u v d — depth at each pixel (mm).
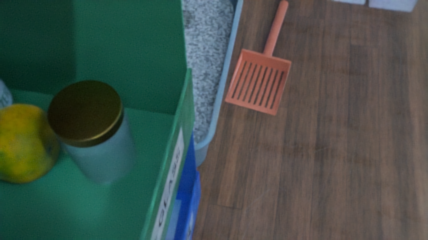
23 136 398
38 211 436
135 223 430
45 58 445
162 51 398
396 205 711
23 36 420
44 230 426
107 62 430
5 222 431
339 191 723
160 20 362
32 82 493
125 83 457
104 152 472
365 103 818
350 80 846
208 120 740
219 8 882
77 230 426
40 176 430
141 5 351
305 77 850
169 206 418
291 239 680
